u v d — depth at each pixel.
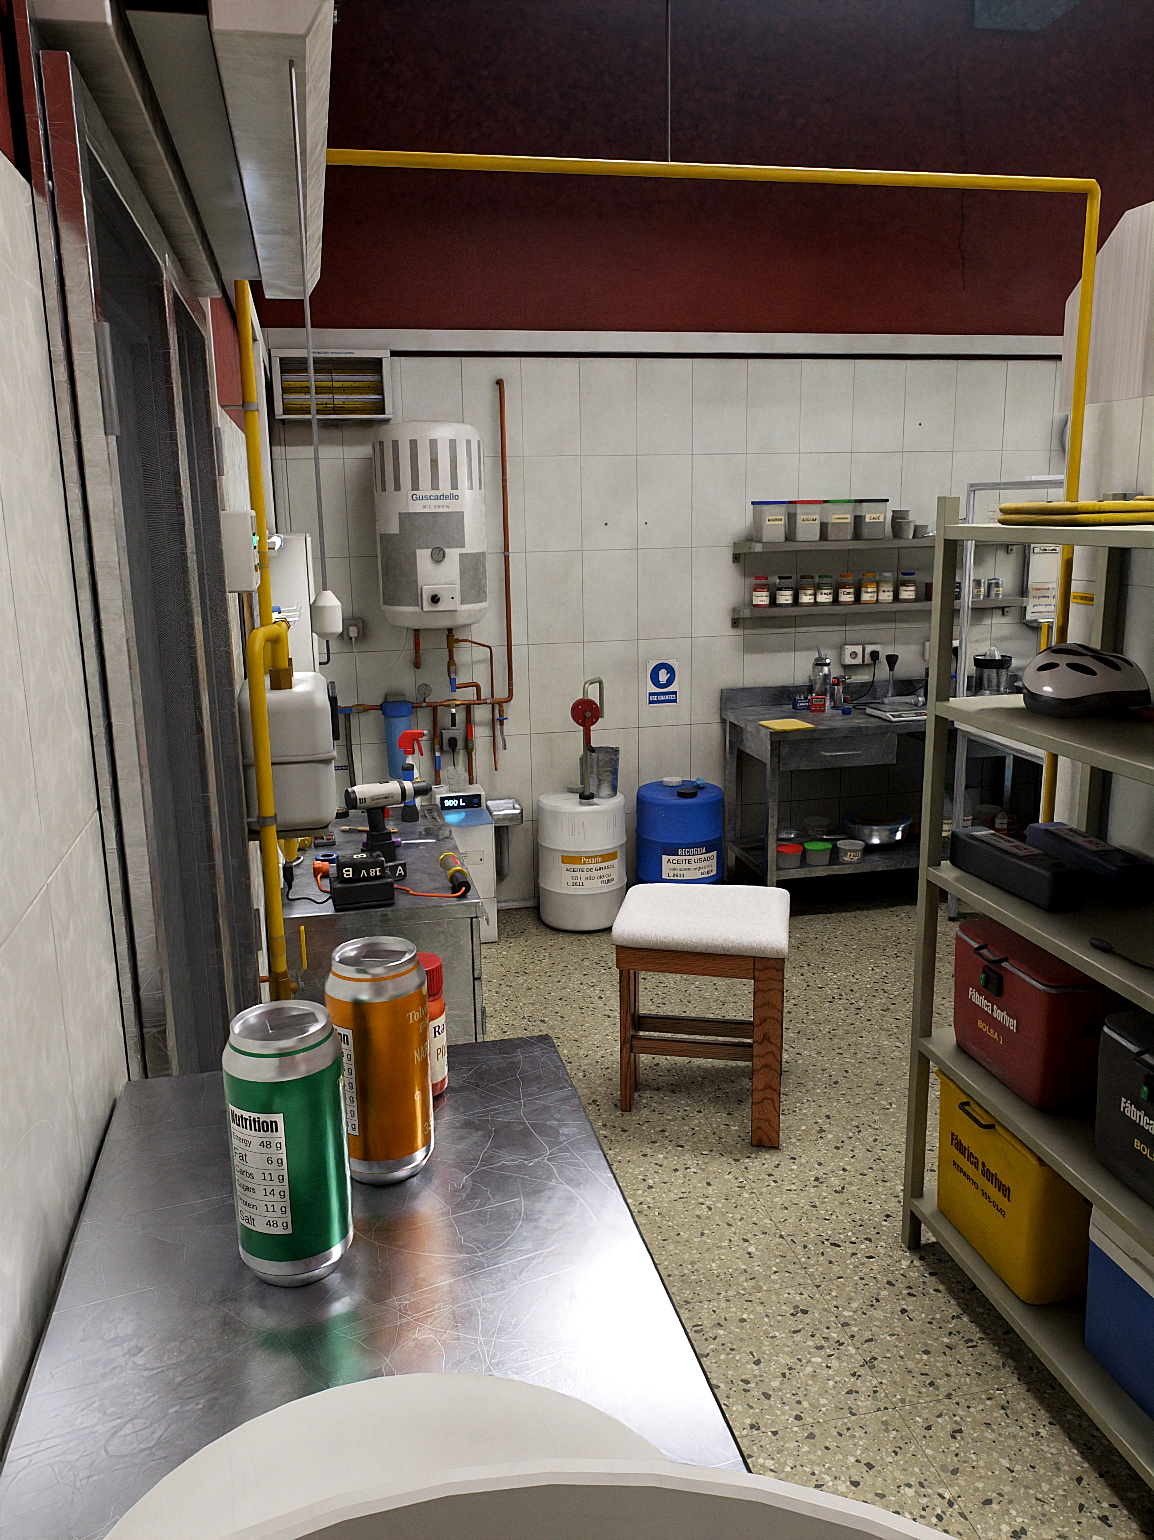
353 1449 0.472
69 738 0.733
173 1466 0.476
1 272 0.637
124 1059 0.845
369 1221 0.637
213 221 1.318
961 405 5.321
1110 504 2.151
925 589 5.410
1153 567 2.510
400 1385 0.501
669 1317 0.558
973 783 5.745
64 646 0.736
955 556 2.507
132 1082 0.798
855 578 5.390
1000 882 2.483
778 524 5.036
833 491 5.280
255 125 0.930
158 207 1.174
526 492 4.996
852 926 5.035
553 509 5.035
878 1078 3.713
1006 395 5.357
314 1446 0.471
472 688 5.125
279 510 4.802
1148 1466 2.041
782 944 3.189
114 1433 0.494
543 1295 0.575
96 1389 0.519
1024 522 2.282
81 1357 0.539
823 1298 2.697
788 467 5.213
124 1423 0.499
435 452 4.444
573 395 4.951
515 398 4.904
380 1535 0.191
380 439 4.505
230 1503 0.447
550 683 5.193
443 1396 0.494
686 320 4.991
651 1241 2.917
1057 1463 2.225
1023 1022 2.411
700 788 5.174
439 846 3.171
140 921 0.847
